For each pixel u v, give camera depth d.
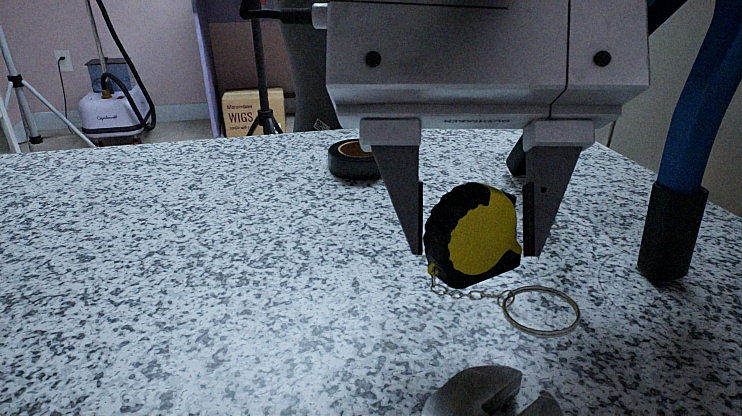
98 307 0.267
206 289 0.281
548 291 0.201
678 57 0.515
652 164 0.566
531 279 0.290
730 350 0.238
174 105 3.232
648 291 0.279
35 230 0.342
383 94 0.195
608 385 0.218
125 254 0.314
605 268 0.300
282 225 0.348
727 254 0.314
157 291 0.280
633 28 0.186
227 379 0.221
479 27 0.188
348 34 0.190
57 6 2.838
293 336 0.246
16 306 0.268
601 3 0.187
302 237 0.333
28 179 0.420
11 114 2.829
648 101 0.562
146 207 0.373
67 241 0.329
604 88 0.185
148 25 2.991
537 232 0.204
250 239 0.331
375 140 0.208
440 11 0.189
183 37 3.066
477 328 0.252
